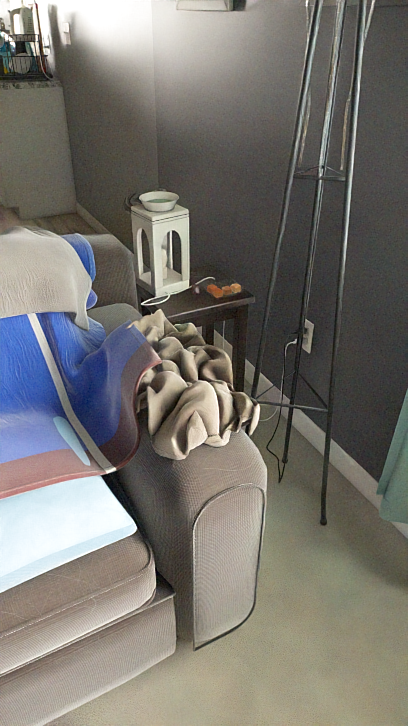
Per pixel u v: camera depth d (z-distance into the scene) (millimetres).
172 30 2144
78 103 3480
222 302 1609
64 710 1141
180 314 1548
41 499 992
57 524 958
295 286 1835
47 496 998
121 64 2690
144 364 1049
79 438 1176
